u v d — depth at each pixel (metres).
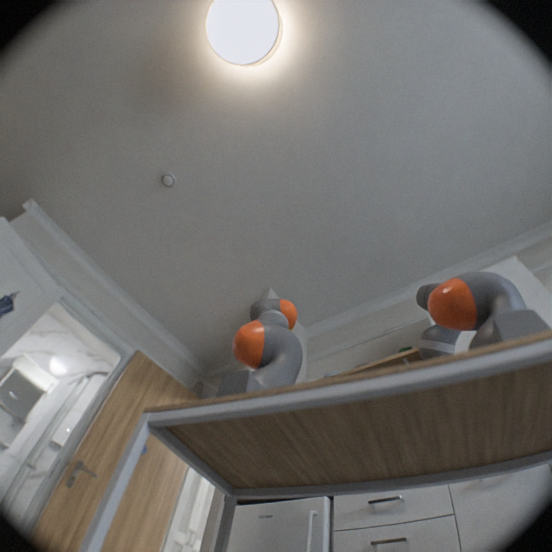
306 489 0.827
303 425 0.657
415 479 0.730
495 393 0.531
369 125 1.823
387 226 2.175
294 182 2.085
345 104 1.775
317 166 2.006
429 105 1.708
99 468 1.896
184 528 2.567
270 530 1.061
